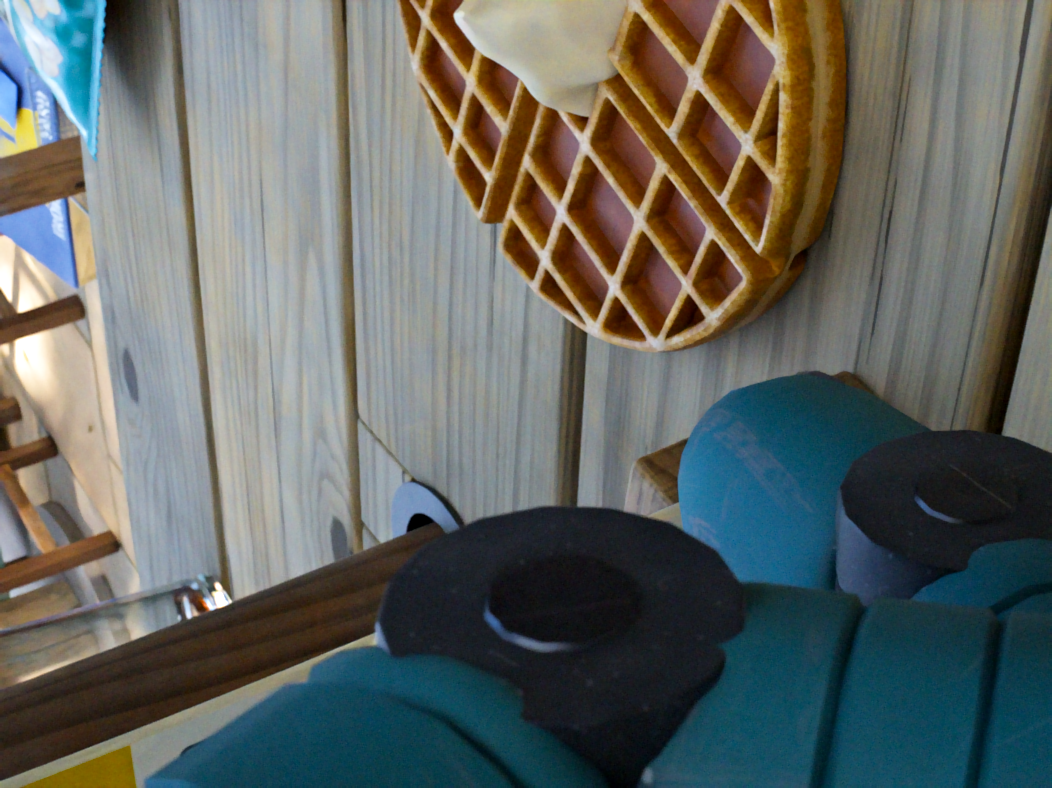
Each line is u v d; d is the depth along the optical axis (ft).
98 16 2.434
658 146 1.380
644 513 1.247
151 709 1.877
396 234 1.965
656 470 1.236
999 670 0.407
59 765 0.949
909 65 1.188
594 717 0.399
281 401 2.445
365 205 2.014
